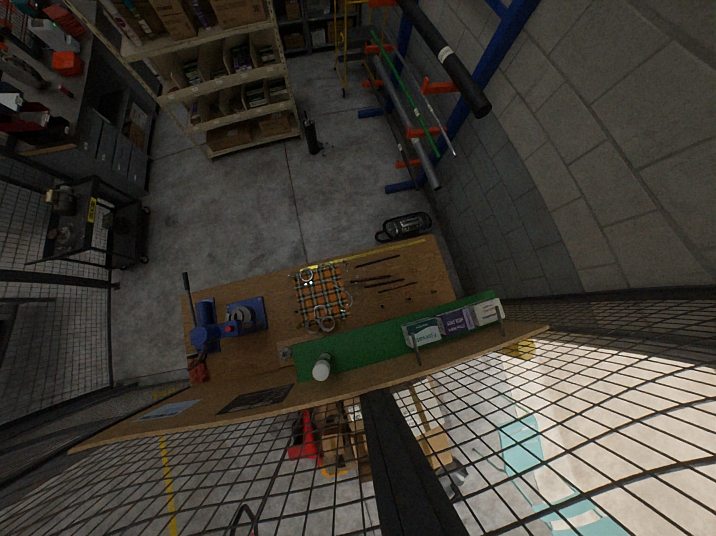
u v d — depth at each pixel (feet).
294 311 4.231
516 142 3.814
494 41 3.194
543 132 3.228
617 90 2.201
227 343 4.050
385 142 8.699
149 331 6.675
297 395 2.327
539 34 2.772
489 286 5.784
